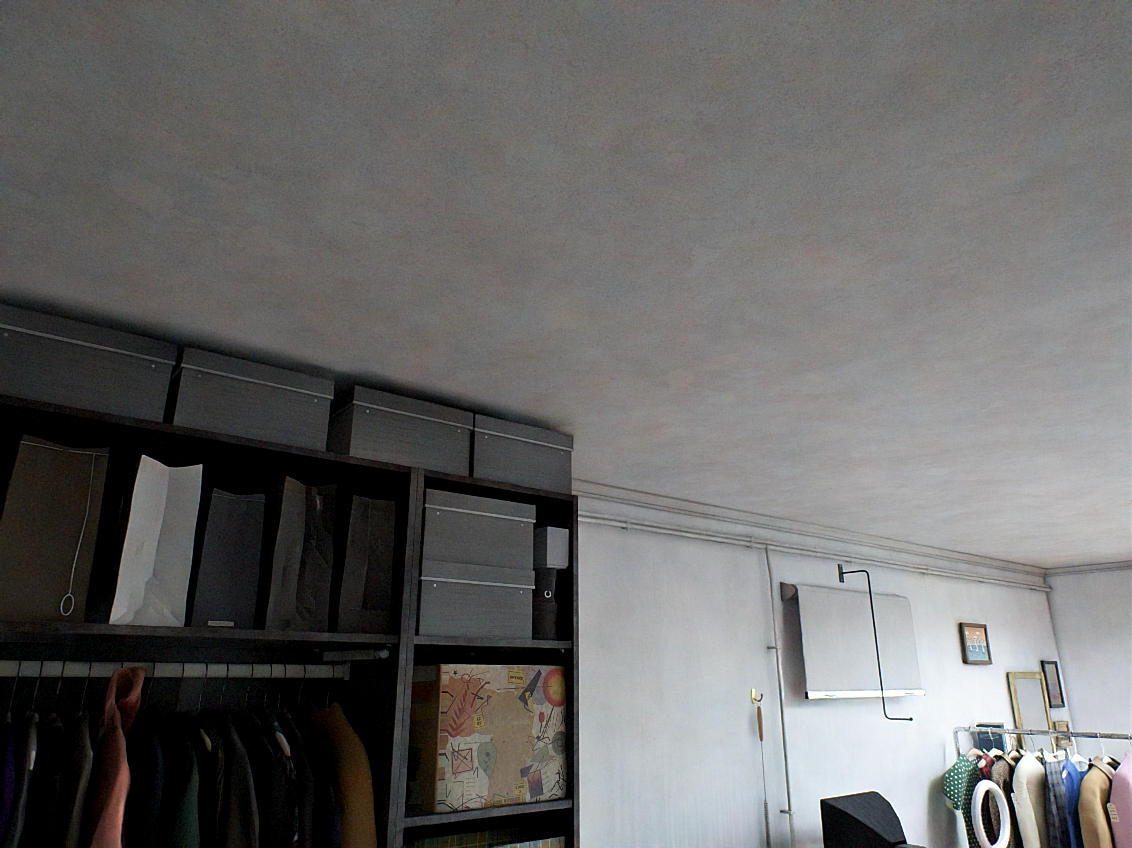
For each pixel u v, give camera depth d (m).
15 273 1.405
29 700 1.752
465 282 1.438
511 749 1.859
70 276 1.416
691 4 0.842
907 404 2.079
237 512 1.644
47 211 1.217
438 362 1.805
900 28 0.872
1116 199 1.183
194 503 1.566
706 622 3.169
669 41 0.891
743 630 3.294
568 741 1.965
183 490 1.568
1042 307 1.531
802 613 3.437
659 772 2.823
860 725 3.626
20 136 1.046
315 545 1.718
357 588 1.751
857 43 0.893
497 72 0.938
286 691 2.098
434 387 1.961
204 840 1.478
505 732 1.861
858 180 1.141
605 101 0.985
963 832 3.929
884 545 4.134
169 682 1.933
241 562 1.620
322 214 1.226
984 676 4.460
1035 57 0.911
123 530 1.540
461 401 2.060
